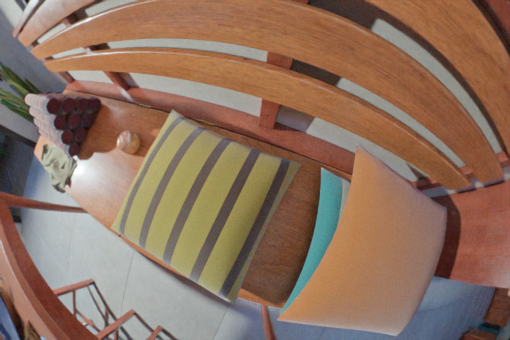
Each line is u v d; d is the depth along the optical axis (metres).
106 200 0.421
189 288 0.733
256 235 0.336
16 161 0.910
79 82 0.563
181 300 0.712
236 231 0.319
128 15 0.173
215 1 0.148
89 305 0.634
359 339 0.605
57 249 0.722
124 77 0.479
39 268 0.638
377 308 0.177
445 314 0.504
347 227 0.253
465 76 0.072
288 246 0.398
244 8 0.152
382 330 0.174
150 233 0.313
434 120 0.163
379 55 0.140
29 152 0.935
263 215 0.341
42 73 0.560
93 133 0.480
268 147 0.462
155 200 0.323
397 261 0.192
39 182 0.853
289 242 0.401
